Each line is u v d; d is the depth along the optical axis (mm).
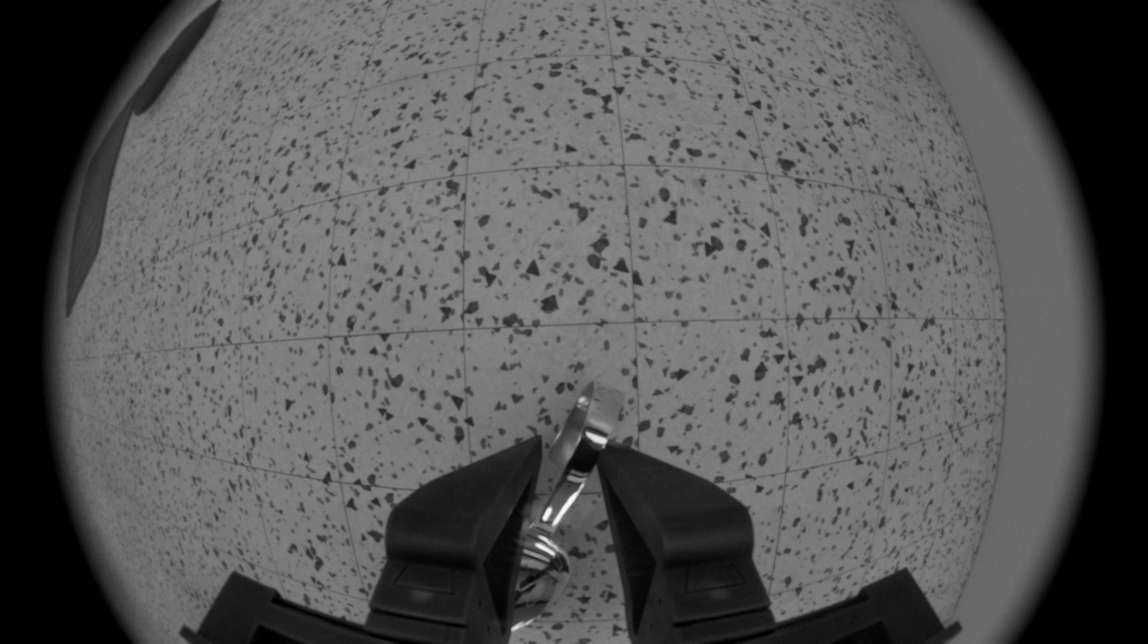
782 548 145
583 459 107
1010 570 96
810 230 147
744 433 146
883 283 146
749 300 147
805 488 145
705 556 64
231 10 159
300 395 149
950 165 147
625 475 95
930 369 145
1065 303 80
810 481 145
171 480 150
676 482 87
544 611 139
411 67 151
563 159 149
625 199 149
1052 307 93
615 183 149
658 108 149
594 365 147
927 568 142
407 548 63
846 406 146
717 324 147
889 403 145
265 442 149
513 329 148
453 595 57
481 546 67
